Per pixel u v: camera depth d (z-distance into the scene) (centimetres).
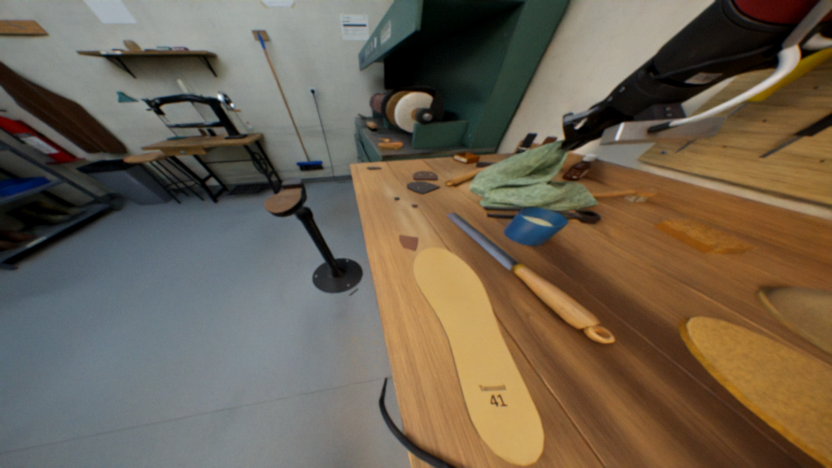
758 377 16.7
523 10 49.8
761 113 30.4
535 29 53.2
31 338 96.3
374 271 28.4
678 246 31.3
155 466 62.4
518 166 42.4
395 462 62.0
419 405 16.3
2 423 71.4
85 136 167.8
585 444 14.3
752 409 15.5
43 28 122.8
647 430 14.9
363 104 186.1
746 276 26.3
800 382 16.4
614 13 44.6
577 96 54.5
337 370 82.6
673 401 16.2
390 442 65.5
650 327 21.1
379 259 30.3
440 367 18.5
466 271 27.7
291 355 87.7
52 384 80.7
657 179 41.7
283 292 115.2
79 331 98.7
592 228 35.6
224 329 98.0
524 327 21.4
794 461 13.5
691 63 17.3
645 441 14.4
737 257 29.1
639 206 41.6
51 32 124.5
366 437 66.6
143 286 121.0
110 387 79.5
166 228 172.7
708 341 19.1
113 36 129.7
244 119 181.0
